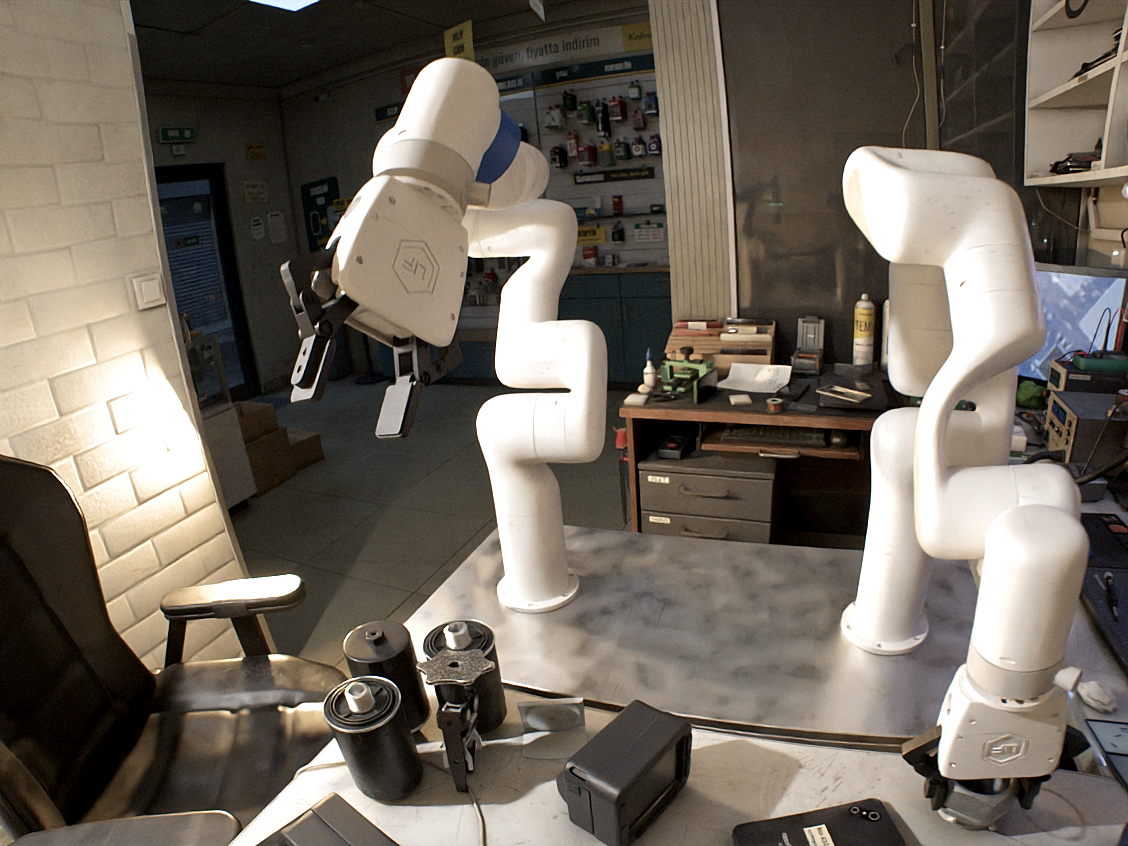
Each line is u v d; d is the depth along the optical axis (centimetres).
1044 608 32.4
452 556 250.1
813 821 47.5
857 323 181.6
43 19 100.8
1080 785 45.1
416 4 356.4
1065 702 35.8
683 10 175.5
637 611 87.4
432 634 64.7
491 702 63.5
